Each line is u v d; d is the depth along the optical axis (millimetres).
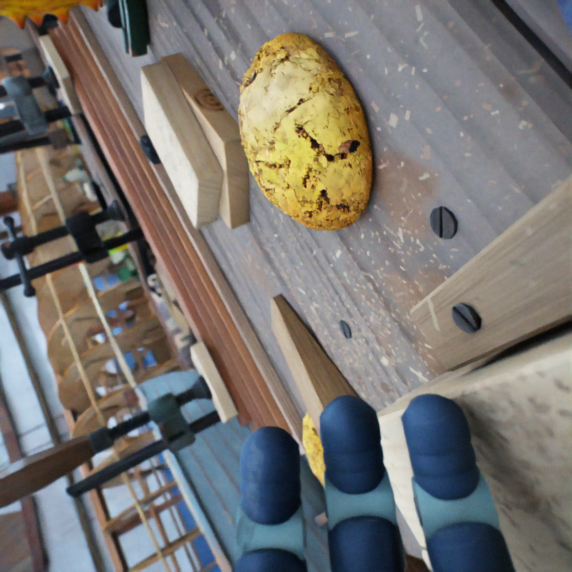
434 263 140
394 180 141
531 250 74
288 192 163
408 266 153
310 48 140
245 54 195
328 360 255
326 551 1983
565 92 88
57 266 508
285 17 157
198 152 242
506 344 89
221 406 377
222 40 210
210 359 388
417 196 134
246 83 163
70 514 6576
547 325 78
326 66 137
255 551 79
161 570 6469
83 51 496
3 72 6385
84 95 482
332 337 241
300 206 161
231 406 378
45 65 2434
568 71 90
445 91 109
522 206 103
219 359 396
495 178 107
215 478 2148
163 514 6732
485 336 93
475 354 98
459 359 104
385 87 127
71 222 434
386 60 123
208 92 249
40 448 6842
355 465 83
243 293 379
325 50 145
